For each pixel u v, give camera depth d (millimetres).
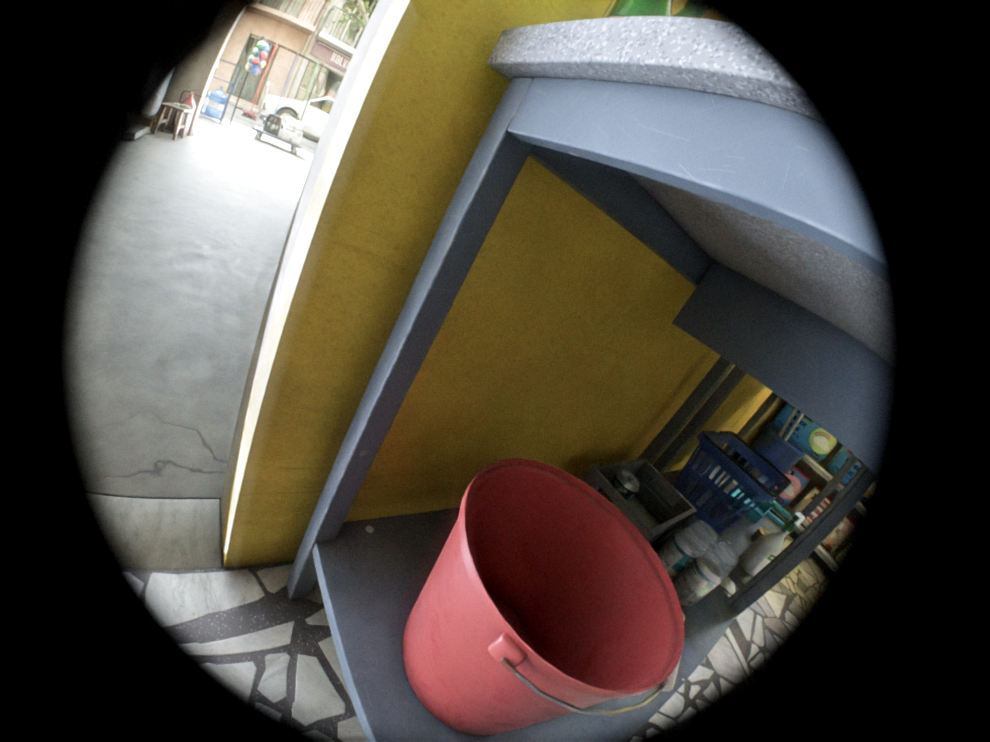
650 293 681
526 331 574
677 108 184
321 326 404
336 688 484
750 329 548
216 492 659
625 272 608
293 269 390
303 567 529
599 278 585
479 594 293
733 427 1751
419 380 524
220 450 741
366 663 399
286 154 5174
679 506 950
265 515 531
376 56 300
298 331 394
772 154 145
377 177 343
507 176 326
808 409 471
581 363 704
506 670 262
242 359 1021
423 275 368
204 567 536
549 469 511
